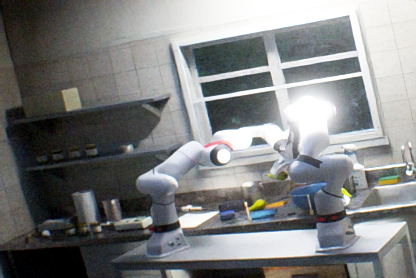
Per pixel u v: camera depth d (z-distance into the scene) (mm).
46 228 4399
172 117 4534
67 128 4693
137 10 4522
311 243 3194
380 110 4271
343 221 3120
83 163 4419
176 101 4519
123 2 4536
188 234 3907
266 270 3899
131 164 4622
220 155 3582
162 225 3418
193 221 4076
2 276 4147
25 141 4692
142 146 4594
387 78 4250
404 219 3691
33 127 4747
